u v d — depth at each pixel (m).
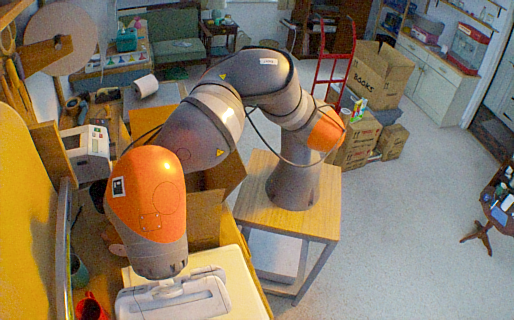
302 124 0.898
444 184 2.558
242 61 0.660
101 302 0.776
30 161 0.454
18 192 0.383
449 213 2.287
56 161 0.546
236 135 0.581
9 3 0.434
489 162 2.917
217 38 3.999
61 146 0.529
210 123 0.531
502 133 3.511
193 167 0.576
